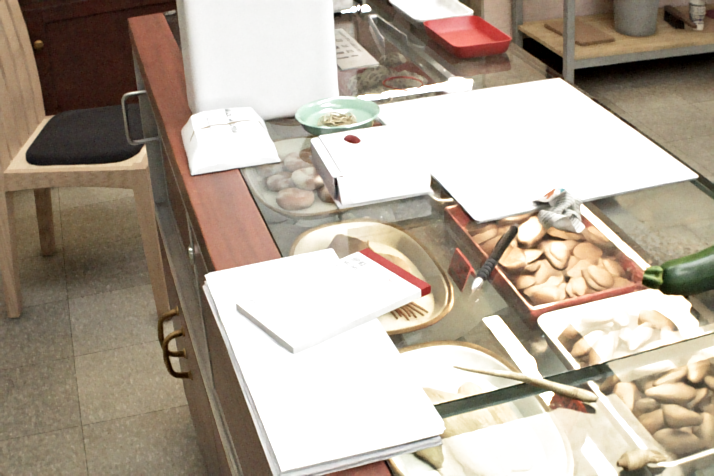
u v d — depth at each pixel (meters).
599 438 1.362
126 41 3.460
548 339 1.218
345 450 0.759
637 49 3.996
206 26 1.308
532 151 1.243
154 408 2.420
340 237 1.455
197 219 1.150
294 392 0.826
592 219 1.167
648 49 4.010
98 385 2.512
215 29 1.314
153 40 1.775
